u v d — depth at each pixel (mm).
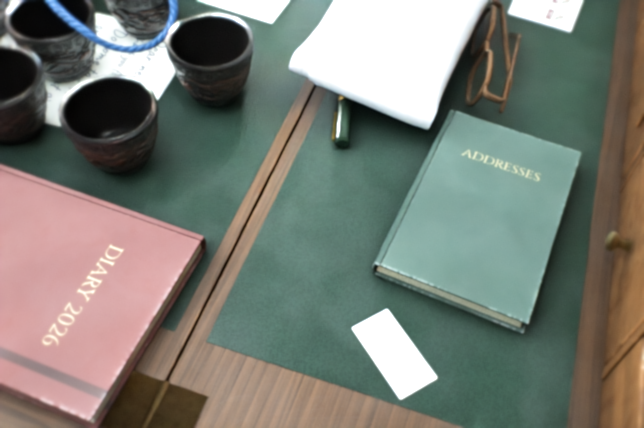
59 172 566
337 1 651
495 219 532
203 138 594
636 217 500
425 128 584
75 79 627
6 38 661
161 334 482
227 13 698
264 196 559
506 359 479
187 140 592
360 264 522
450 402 459
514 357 480
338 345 481
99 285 483
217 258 521
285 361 473
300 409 453
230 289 505
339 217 548
